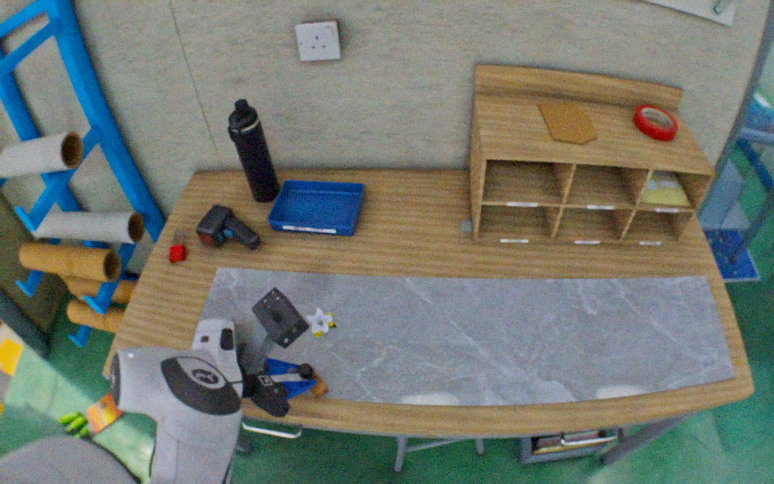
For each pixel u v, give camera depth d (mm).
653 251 863
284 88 942
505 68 843
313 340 772
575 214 939
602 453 1225
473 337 760
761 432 1092
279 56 878
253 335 541
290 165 1120
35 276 1059
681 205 793
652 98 835
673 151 744
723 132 878
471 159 993
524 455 1205
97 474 176
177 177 1179
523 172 879
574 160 728
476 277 854
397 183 1053
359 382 712
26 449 152
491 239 906
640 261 848
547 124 797
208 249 939
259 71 908
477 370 715
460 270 868
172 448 357
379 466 1281
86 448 192
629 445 1033
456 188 1031
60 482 143
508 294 818
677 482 1073
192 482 357
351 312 811
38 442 168
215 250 936
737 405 1216
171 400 366
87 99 880
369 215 985
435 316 796
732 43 687
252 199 1045
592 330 746
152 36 825
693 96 824
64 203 1217
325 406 685
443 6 771
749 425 1136
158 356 431
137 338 775
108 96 953
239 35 837
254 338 539
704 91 806
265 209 1017
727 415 1201
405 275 867
